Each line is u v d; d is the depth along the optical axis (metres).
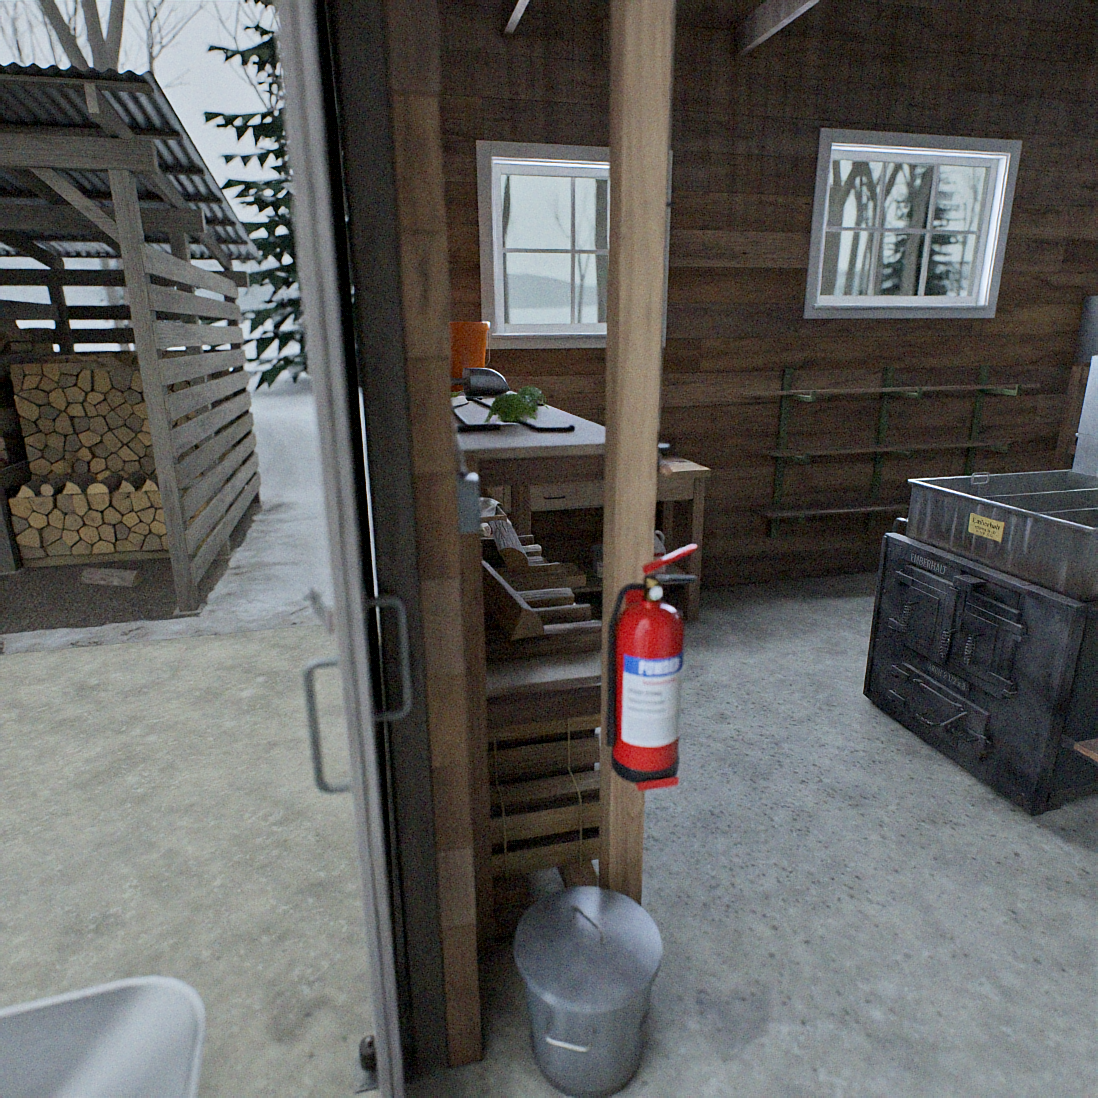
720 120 3.855
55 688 3.364
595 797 2.000
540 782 2.019
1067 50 4.212
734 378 4.272
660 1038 1.677
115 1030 1.159
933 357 4.556
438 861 1.457
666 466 1.549
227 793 2.585
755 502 4.531
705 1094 1.553
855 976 1.834
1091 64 4.273
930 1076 1.587
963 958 1.884
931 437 4.711
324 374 1.017
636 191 1.388
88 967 1.877
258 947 1.934
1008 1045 1.655
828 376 4.415
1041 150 4.347
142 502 5.162
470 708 1.704
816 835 2.347
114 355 5.983
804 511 4.364
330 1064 1.623
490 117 3.589
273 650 3.750
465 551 1.596
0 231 5.227
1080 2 4.154
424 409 1.209
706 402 4.271
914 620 2.807
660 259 1.435
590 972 1.476
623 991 1.446
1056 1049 1.645
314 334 1.000
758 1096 1.549
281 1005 1.767
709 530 4.510
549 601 2.150
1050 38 4.168
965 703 2.608
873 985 1.809
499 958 1.895
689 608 4.069
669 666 1.499
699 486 3.878
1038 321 4.666
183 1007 1.148
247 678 3.447
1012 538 2.460
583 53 3.610
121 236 3.691
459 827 1.447
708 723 3.021
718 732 2.953
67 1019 1.148
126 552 5.252
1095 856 2.244
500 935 1.908
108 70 3.266
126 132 3.720
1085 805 2.484
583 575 3.897
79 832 2.388
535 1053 1.603
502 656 1.890
